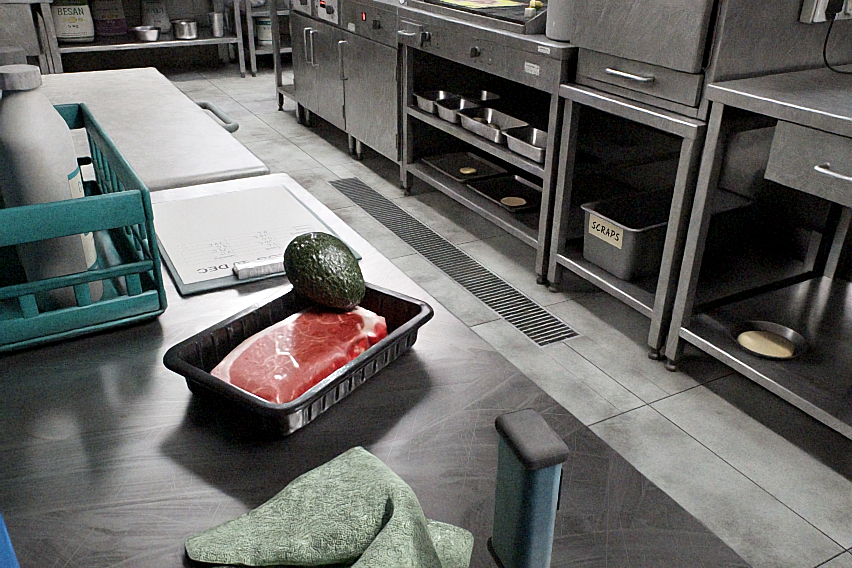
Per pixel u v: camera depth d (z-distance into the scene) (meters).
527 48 2.534
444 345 0.775
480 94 3.430
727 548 0.537
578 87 2.381
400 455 0.621
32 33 3.502
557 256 2.657
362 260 0.957
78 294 0.751
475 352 0.764
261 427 0.640
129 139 1.384
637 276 2.474
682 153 2.061
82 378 0.716
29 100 0.716
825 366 2.028
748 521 1.736
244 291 0.878
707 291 2.410
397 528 0.470
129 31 5.972
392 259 2.973
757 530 1.712
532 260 2.982
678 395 2.174
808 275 2.560
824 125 1.675
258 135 4.508
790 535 1.701
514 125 3.006
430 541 0.489
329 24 4.138
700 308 2.343
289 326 0.754
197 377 0.644
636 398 2.157
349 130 4.014
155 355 0.753
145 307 0.789
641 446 1.967
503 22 2.686
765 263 2.604
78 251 0.768
